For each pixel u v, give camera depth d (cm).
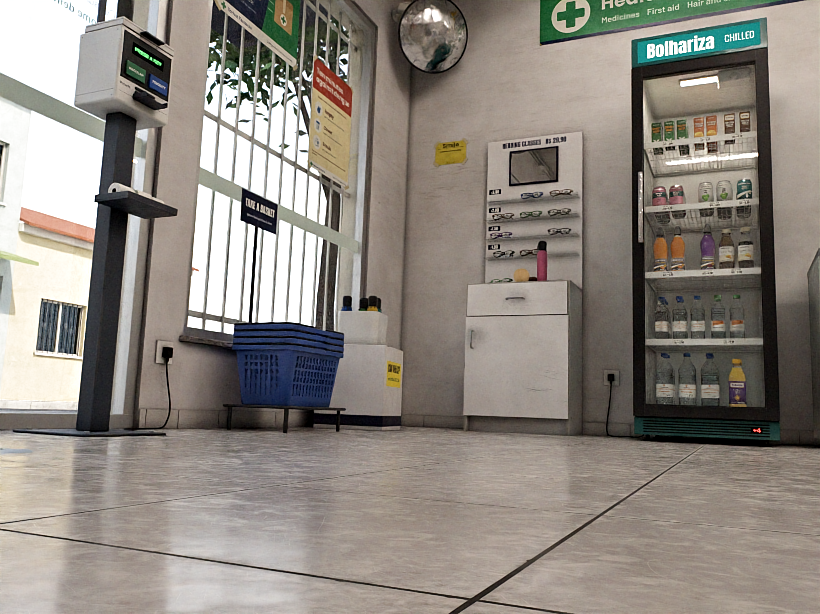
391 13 461.7
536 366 388.3
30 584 40.3
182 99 284.4
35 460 117.5
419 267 466.1
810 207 378.3
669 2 423.3
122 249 219.4
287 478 103.7
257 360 284.9
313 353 293.0
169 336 275.0
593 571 49.1
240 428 303.2
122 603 37.2
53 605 36.4
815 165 380.1
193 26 291.3
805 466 180.9
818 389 329.3
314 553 51.6
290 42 362.3
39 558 46.8
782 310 377.0
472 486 102.2
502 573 47.4
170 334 275.5
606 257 418.1
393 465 134.9
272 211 326.9
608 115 429.1
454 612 37.8
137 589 40.1
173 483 92.1
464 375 404.2
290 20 362.7
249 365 286.1
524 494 94.5
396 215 462.3
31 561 45.9
